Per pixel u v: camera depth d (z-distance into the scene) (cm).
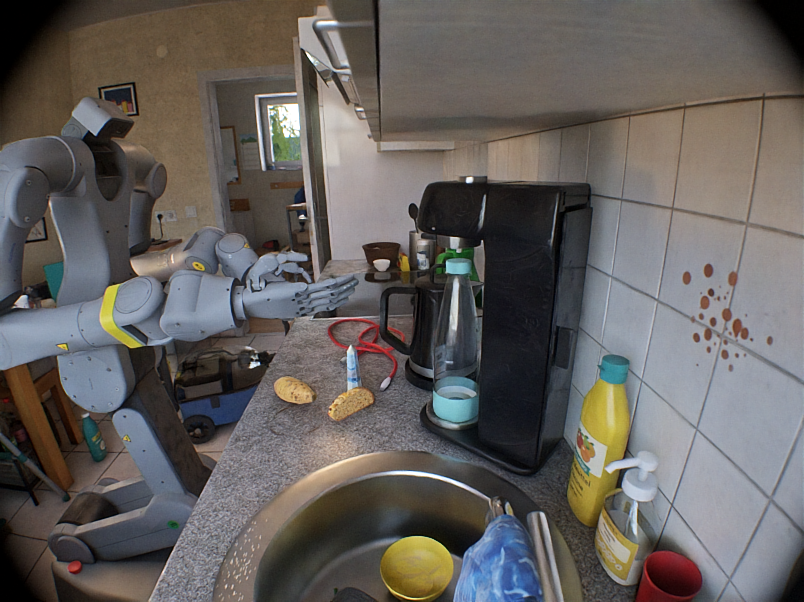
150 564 97.2
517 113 51.8
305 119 207.9
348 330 120.3
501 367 60.4
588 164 58.9
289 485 61.3
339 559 64.3
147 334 62.8
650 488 41.0
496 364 60.8
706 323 37.3
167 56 263.7
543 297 52.8
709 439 37.1
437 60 24.5
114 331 59.3
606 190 54.5
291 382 82.2
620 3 14.3
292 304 63.6
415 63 25.2
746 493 31.9
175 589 44.3
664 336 43.9
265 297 61.1
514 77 29.5
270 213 513.3
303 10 260.8
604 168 54.5
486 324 60.0
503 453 64.8
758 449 30.9
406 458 66.8
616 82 30.0
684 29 16.4
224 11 256.8
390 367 97.6
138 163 86.3
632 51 21.1
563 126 66.5
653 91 32.7
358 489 63.4
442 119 58.4
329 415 76.9
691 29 16.3
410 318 128.5
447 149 177.2
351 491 62.9
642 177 46.1
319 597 58.2
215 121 288.3
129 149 83.3
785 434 28.2
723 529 34.4
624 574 43.0
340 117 188.6
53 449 163.2
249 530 53.0
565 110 48.0
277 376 94.7
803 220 26.0
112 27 252.1
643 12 15.0
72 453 194.0
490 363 61.5
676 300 41.6
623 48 20.6
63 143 62.6
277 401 84.5
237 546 50.5
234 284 62.5
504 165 100.8
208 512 56.2
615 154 51.5
